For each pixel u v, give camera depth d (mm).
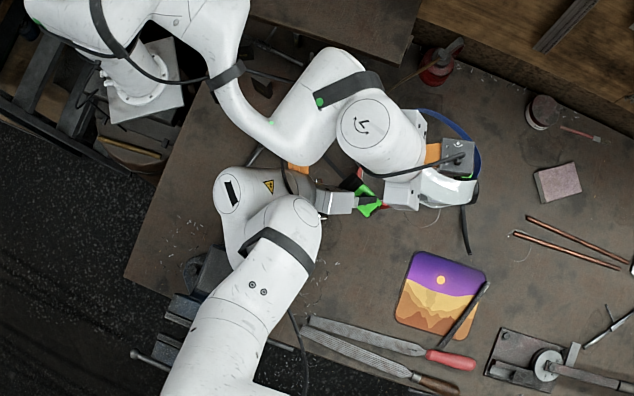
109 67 948
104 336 1890
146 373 1867
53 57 1333
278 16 907
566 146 1129
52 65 1340
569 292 1071
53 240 1955
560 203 1106
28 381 1852
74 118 1545
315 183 858
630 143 1130
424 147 647
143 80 1062
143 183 1993
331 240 1096
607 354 1043
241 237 695
